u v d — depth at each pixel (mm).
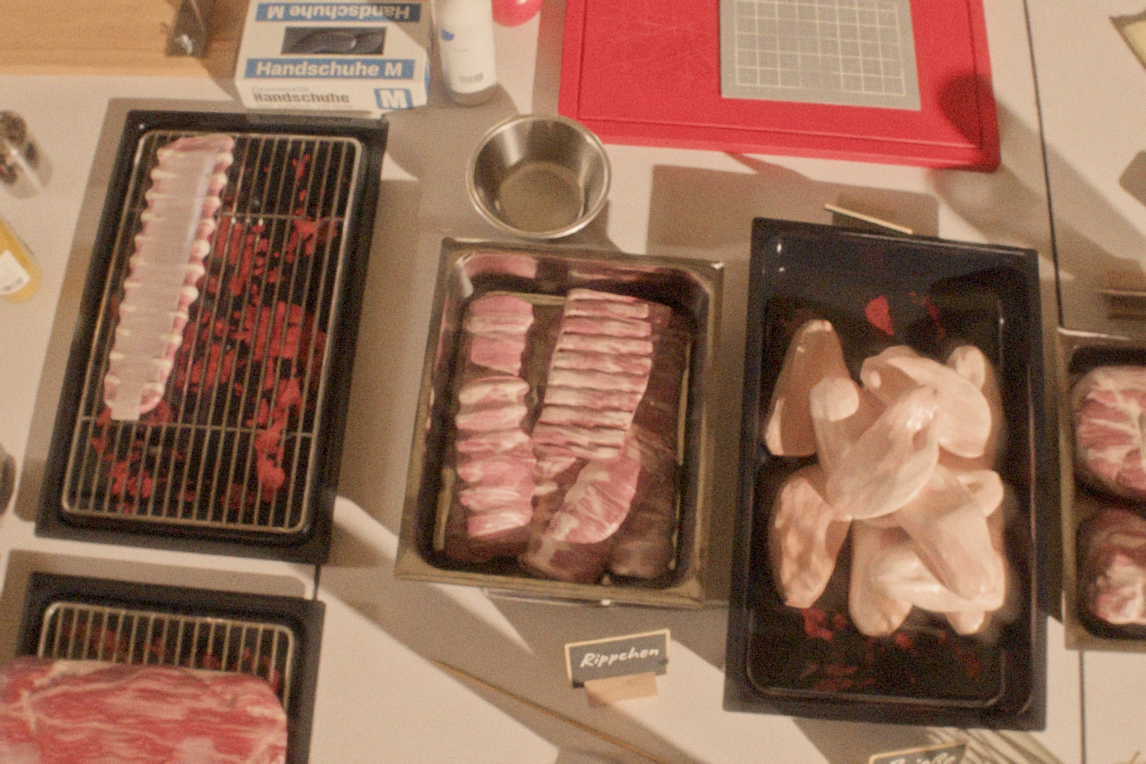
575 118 1456
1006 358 1367
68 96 1482
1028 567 1240
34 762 1142
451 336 1342
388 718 1227
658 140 1450
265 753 1159
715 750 1222
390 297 1391
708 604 1276
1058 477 1331
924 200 1451
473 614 1267
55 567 1271
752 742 1226
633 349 1328
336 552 1287
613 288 1372
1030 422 1288
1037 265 1351
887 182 1458
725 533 1303
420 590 1275
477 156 1386
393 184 1443
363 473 1318
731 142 1449
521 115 1403
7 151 1344
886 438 1258
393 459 1324
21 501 1296
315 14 1451
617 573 1270
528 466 1298
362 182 1436
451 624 1263
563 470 1301
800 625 1267
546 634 1261
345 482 1314
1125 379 1311
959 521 1217
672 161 1461
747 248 1422
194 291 1324
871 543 1272
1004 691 1236
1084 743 1228
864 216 1360
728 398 1357
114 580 1249
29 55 1481
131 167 1433
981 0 1538
